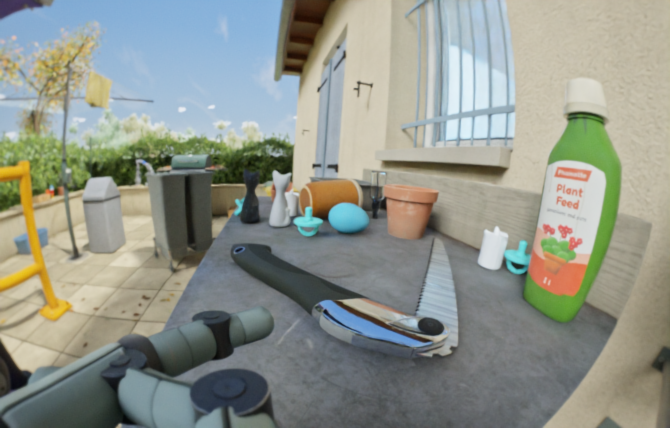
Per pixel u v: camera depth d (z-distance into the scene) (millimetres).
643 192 144
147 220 3278
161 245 1825
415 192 404
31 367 421
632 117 141
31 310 734
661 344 90
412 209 421
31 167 1649
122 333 967
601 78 173
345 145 1435
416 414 103
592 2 125
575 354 120
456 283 268
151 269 1773
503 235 310
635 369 116
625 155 167
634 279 127
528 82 321
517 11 280
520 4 265
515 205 323
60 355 602
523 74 326
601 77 172
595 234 135
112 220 1930
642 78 106
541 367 119
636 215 158
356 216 423
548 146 309
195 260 2089
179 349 59
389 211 459
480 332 174
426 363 144
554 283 176
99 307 1100
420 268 312
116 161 3449
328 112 1856
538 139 327
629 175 165
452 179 472
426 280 237
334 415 104
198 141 3961
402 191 413
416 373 136
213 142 4170
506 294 237
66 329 783
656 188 122
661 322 99
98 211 1756
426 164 683
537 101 312
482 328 179
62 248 1734
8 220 1129
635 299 147
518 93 350
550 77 270
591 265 140
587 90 123
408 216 428
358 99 1203
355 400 115
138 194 3468
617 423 106
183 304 187
